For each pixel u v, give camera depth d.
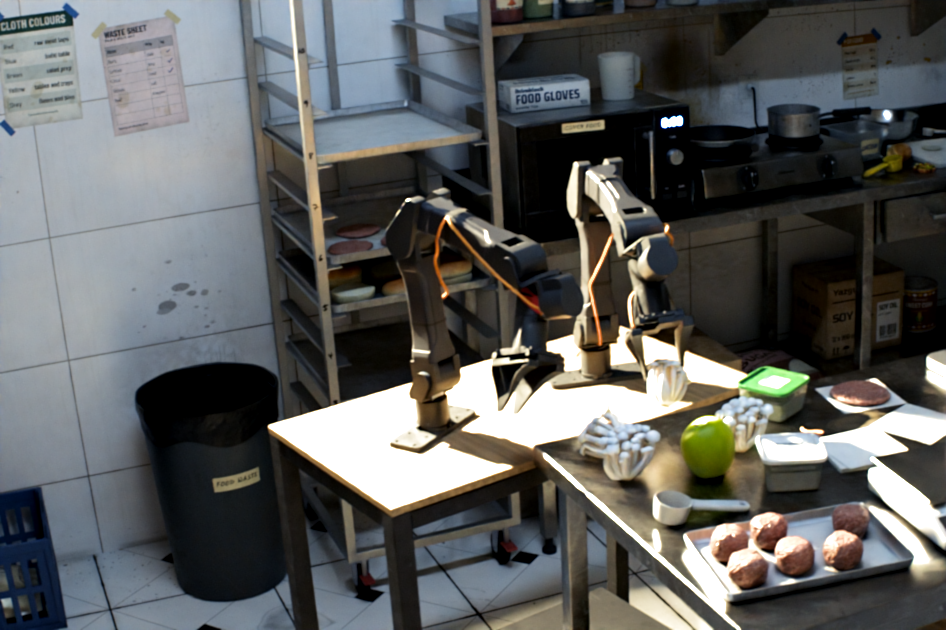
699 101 4.391
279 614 3.726
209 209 3.937
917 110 4.682
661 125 3.735
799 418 2.543
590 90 4.018
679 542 2.142
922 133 4.599
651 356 2.993
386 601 3.762
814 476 2.256
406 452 2.616
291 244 4.052
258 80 3.883
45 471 3.974
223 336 4.056
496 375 2.431
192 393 3.940
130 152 3.811
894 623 2.004
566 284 2.360
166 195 3.881
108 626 3.700
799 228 4.661
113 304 3.913
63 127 3.724
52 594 3.660
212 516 3.697
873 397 2.575
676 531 2.176
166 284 3.953
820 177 3.999
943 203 4.075
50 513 4.014
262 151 3.896
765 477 2.301
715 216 3.794
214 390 3.954
